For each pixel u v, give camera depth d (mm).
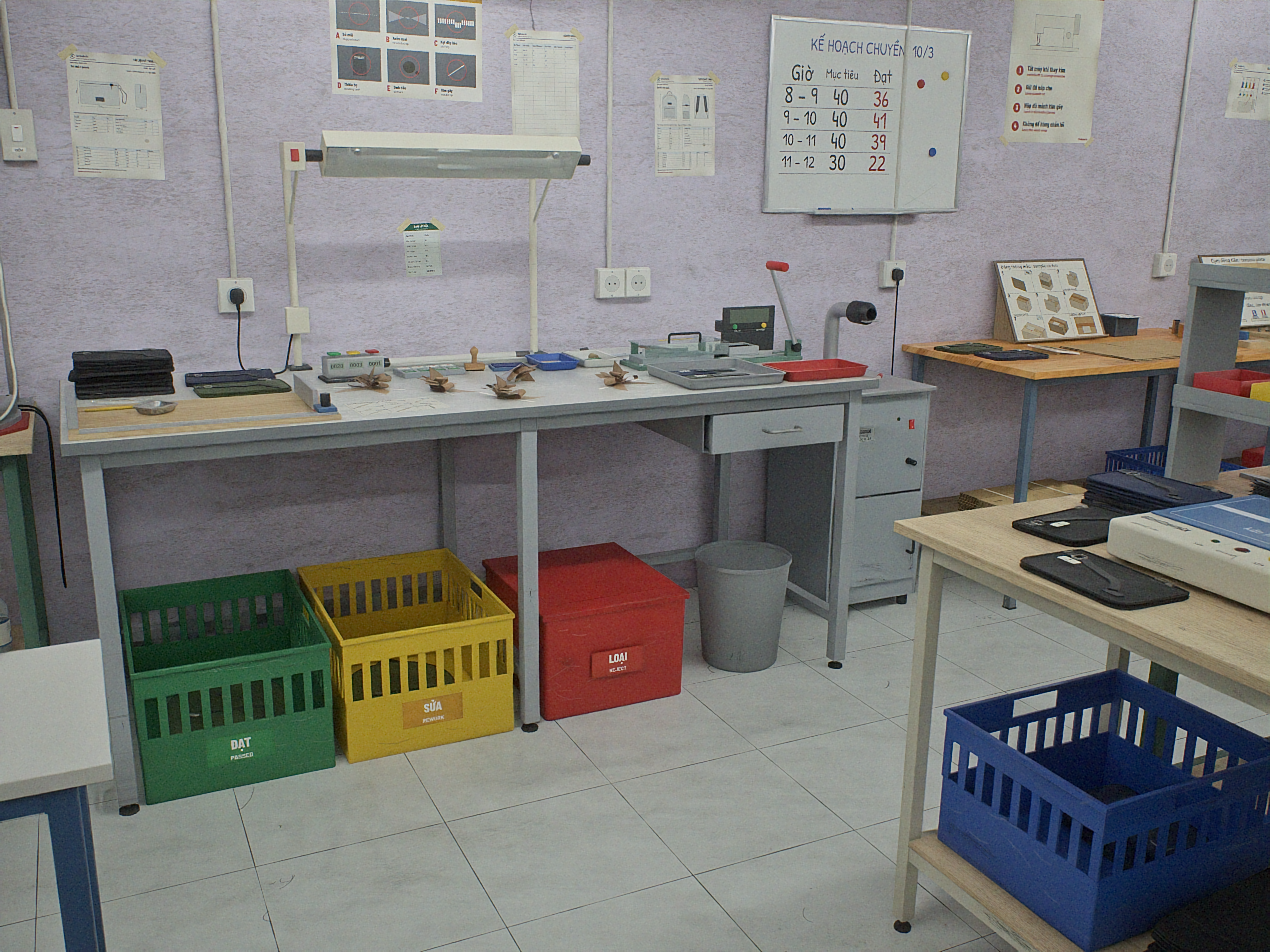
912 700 2065
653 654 3078
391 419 2548
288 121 3055
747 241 3743
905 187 3953
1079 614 1691
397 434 2596
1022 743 2160
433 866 2363
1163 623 1556
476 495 3541
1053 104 4157
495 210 3356
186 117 2947
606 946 2125
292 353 3201
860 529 3647
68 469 3022
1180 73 4389
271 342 3169
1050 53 4097
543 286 3475
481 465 3525
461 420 2620
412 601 3333
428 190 3258
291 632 3166
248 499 3243
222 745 2614
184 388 2856
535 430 2740
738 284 3767
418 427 2614
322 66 3060
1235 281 2072
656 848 2435
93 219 2910
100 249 2933
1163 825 1819
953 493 4390
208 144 2984
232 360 3136
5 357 2838
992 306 4256
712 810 2583
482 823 2520
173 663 3076
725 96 3588
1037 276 4243
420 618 3355
